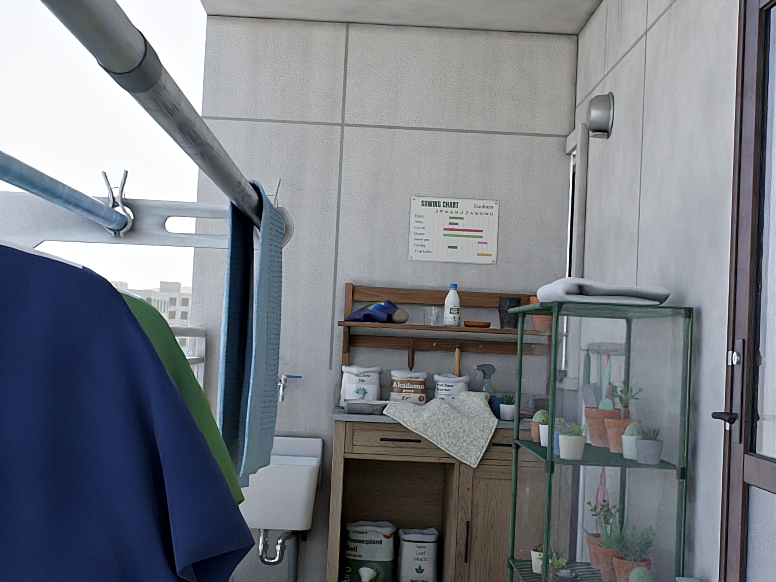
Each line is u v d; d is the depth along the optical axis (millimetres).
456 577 4176
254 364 1393
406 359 4682
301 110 4715
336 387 4648
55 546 707
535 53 4748
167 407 723
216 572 752
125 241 1776
